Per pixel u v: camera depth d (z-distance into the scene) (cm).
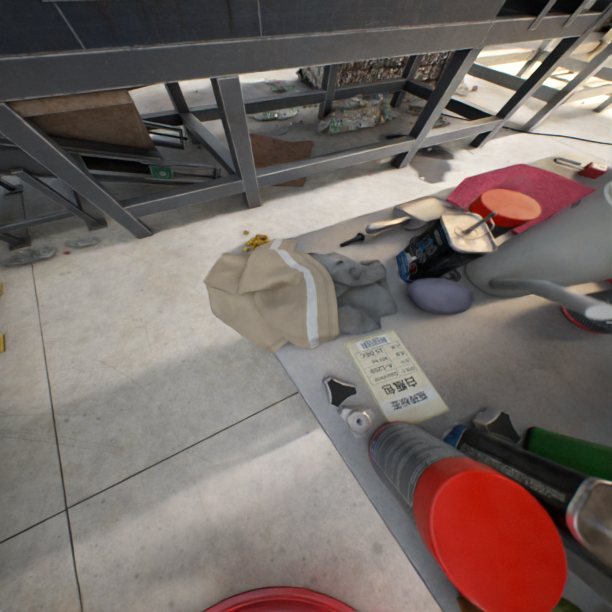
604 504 11.6
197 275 123.1
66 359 97.9
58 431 84.3
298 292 25.6
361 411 20.5
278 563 68.7
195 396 92.0
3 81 60.9
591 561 11.9
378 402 22.4
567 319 28.1
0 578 65.5
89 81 67.5
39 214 143.7
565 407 22.8
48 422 85.7
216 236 138.6
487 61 250.1
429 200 37.6
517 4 113.9
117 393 91.6
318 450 83.8
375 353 24.9
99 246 131.5
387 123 226.7
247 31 71.7
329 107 214.0
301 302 24.1
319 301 23.4
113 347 101.3
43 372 94.9
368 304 27.2
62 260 125.5
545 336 26.8
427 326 27.0
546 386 23.8
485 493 12.2
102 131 94.3
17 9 52.3
